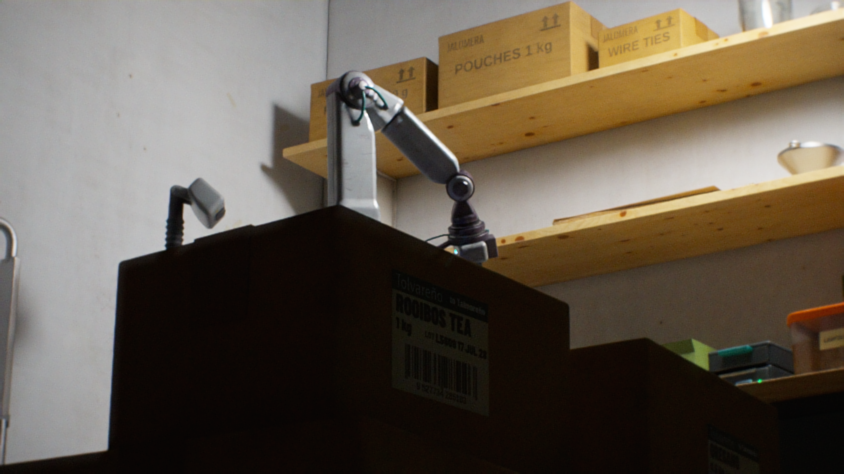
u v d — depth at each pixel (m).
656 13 4.183
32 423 3.671
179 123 4.193
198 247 1.239
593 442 1.435
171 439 1.114
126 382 1.248
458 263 1.262
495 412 1.264
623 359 1.441
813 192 3.605
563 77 3.989
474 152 4.305
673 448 1.443
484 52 4.125
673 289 3.974
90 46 3.996
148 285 1.260
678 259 3.981
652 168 4.082
